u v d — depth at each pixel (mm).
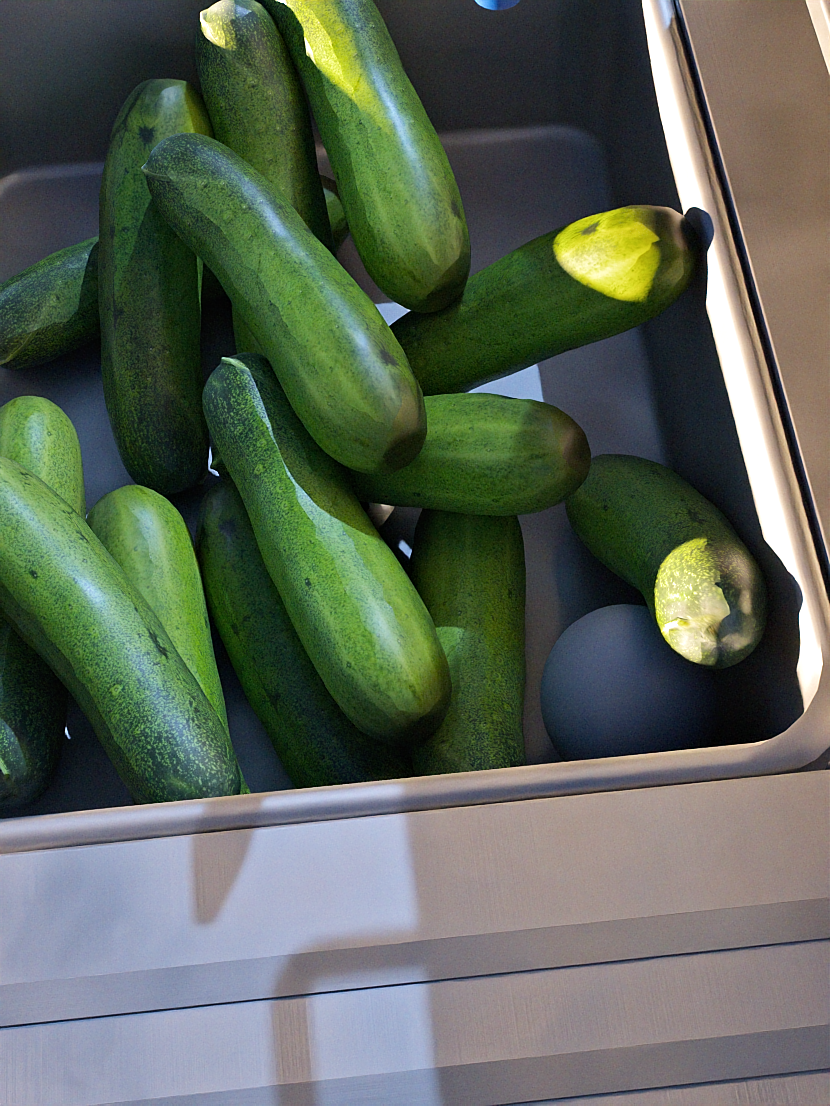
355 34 708
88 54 776
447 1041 495
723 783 535
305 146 727
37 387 767
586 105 826
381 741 613
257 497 653
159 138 717
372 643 605
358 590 618
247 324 675
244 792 635
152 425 709
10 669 649
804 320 627
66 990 503
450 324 700
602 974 505
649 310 660
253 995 502
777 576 592
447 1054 493
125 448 716
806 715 547
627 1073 490
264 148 720
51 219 817
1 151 815
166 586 663
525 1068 491
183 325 721
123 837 530
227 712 685
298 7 713
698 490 701
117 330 715
